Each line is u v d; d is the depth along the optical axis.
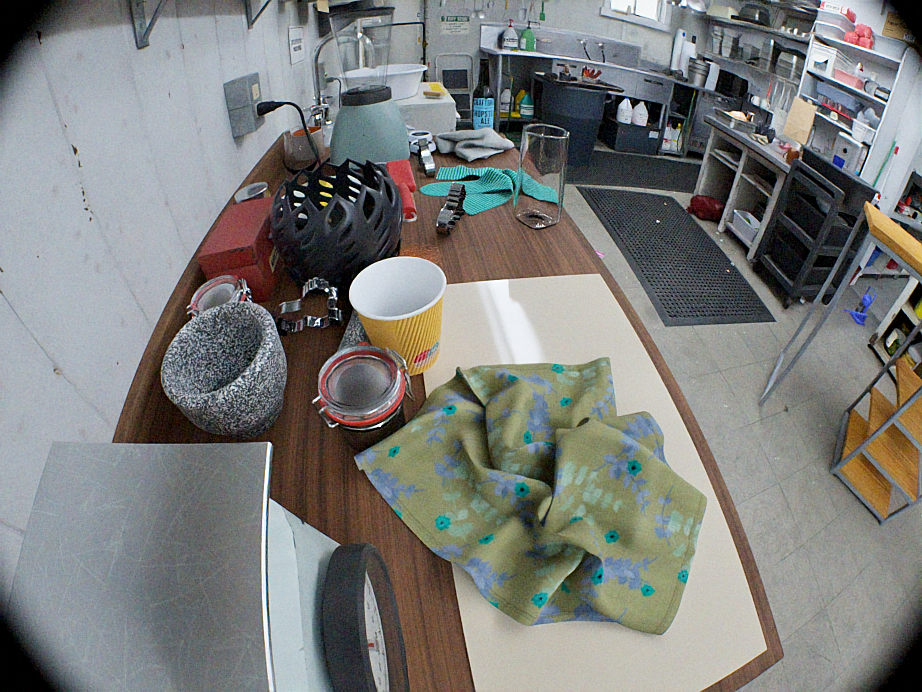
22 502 0.121
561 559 0.254
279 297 0.490
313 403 0.296
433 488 0.319
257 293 0.469
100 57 0.179
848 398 1.397
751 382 1.501
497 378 0.387
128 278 0.302
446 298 0.487
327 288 0.415
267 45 0.650
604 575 0.256
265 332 0.315
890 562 0.739
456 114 1.526
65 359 0.199
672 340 1.678
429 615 0.245
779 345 1.672
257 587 0.092
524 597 0.241
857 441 1.140
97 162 0.223
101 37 0.169
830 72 1.545
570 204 2.548
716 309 1.836
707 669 0.187
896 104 1.134
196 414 0.269
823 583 0.795
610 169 3.093
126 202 0.286
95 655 0.055
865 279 2.354
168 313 0.367
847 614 0.669
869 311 1.982
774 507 1.069
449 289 0.499
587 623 0.235
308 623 0.128
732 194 2.259
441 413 0.346
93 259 0.239
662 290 1.919
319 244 0.416
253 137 0.665
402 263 0.389
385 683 0.174
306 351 0.426
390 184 0.455
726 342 1.678
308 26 0.978
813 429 1.291
